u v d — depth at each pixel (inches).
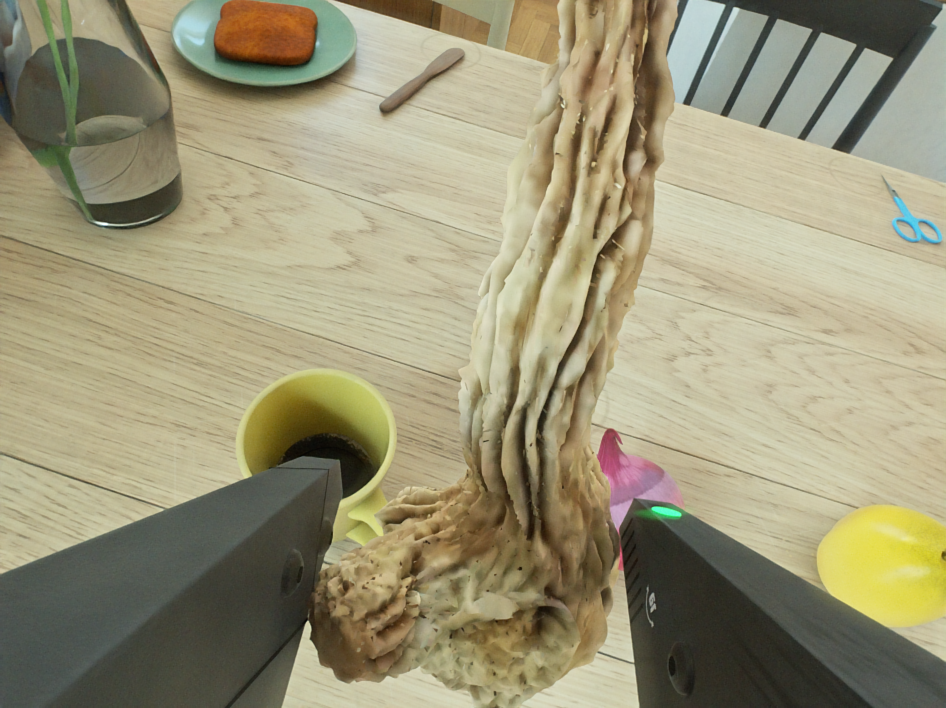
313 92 25.38
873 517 15.09
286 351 18.28
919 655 2.03
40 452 15.56
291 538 3.01
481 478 3.61
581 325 3.08
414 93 26.34
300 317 19.03
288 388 13.60
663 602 3.24
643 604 3.55
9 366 16.73
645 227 3.13
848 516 15.86
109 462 15.68
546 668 3.78
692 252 23.33
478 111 26.30
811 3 31.72
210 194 21.35
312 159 23.11
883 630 2.21
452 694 13.90
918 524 14.44
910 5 30.24
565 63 3.14
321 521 3.64
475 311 20.18
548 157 3.06
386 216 22.00
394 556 3.49
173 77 24.60
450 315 19.93
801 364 20.98
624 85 2.92
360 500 12.34
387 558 3.46
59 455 15.59
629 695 14.43
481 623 3.55
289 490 3.10
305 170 22.72
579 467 3.48
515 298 3.06
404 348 18.95
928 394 21.08
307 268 20.15
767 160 27.44
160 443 16.15
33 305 17.89
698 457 18.38
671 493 14.54
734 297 22.31
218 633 2.15
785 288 22.98
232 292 19.18
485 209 22.97
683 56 44.24
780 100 35.19
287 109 24.52
